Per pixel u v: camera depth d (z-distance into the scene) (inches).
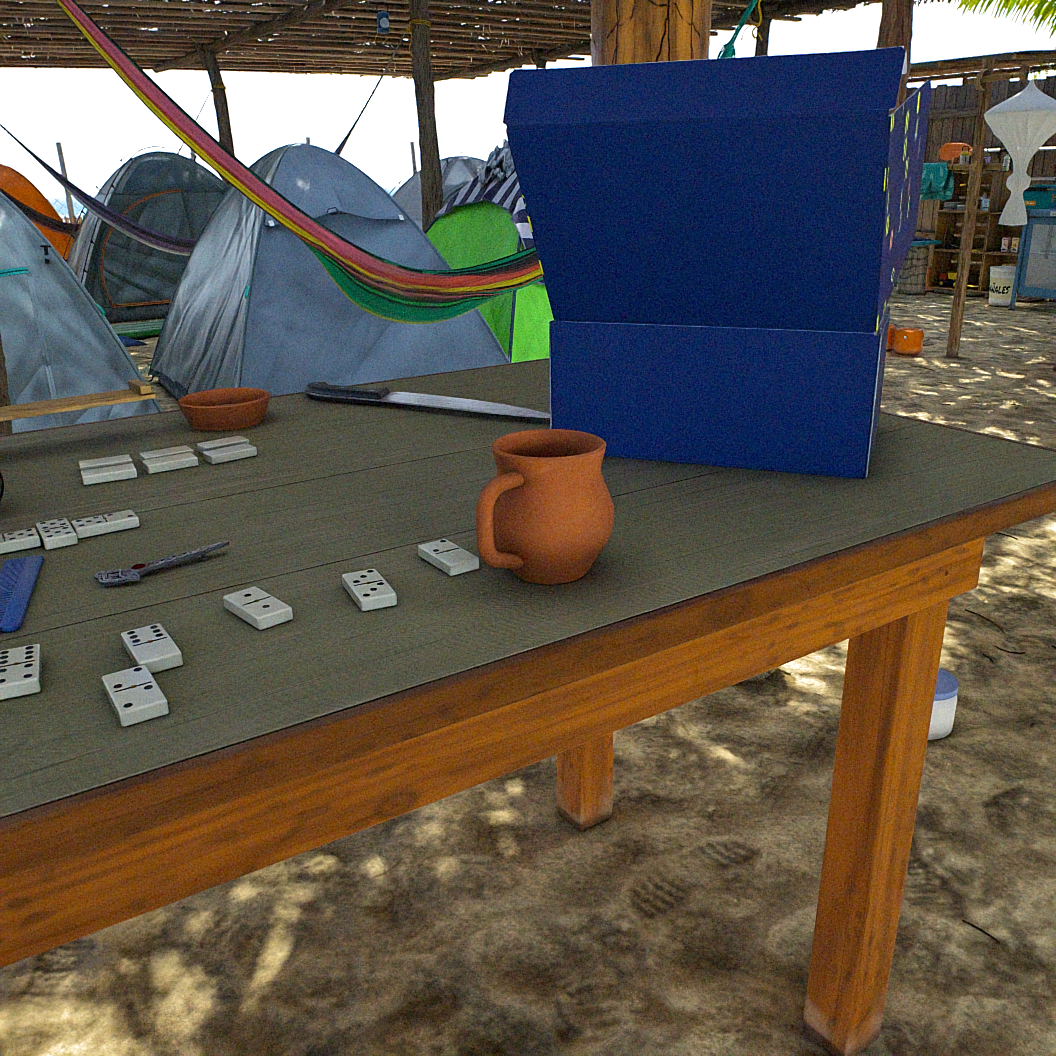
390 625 22.89
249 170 122.49
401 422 42.29
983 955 50.66
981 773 66.13
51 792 16.74
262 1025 47.38
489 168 207.23
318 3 322.59
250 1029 47.16
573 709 26.46
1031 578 97.82
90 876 20.01
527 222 187.22
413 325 160.65
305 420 43.12
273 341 149.10
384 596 23.70
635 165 29.04
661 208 29.99
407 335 159.65
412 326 160.51
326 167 163.27
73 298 141.03
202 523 30.17
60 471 36.20
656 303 33.17
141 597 24.78
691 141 27.81
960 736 70.61
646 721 73.67
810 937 52.39
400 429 41.09
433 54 479.14
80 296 140.82
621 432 35.83
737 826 61.43
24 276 138.92
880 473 33.63
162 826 20.60
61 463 37.27
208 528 29.71
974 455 35.54
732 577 25.18
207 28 371.47
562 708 26.21
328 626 22.90
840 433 32.79
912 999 48.03
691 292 32.31
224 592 24.95
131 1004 48.70
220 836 21.47
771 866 57.78
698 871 57.55
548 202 31.14
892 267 30.66
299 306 153.03
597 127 28.39
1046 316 277.27
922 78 663.11
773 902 54.99
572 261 32.82
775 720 73.73
